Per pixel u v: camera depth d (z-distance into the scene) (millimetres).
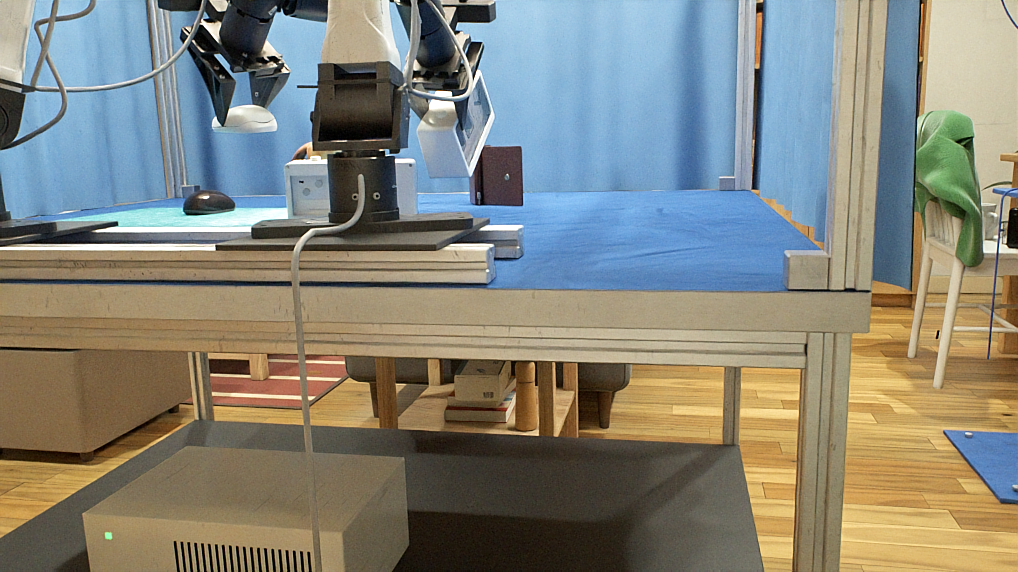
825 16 925
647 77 1597
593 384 2312
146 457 1669
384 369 1912
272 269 702
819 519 654
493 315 657
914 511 1826
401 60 1699
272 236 720
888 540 1703
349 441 1725
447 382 2410
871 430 2313
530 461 1593
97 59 1602
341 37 730
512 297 651
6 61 827
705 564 1200
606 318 639
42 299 738
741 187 1567
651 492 1442
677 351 644
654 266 733
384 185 736
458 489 1477
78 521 1394
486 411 2007
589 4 1599
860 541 1702
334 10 731
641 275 690
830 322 606
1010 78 3877
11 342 766
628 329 648
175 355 2567
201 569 1071
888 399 2568
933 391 2631
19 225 797
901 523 1773
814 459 639
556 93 1633
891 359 2999
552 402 1842
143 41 1728
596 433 2350
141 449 2327
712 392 2684
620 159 1648
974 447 2142
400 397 2723
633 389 2738
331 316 685
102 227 900
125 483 1544
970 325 3461
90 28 1577
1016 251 2534
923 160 2528
